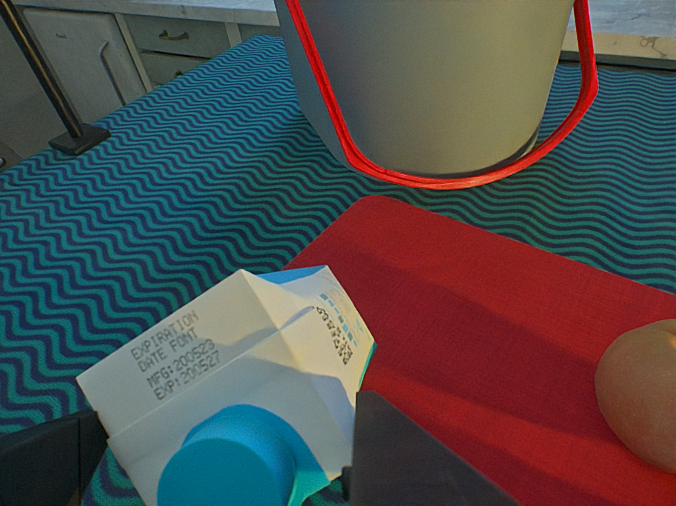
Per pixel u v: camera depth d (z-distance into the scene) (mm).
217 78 770
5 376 356
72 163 602
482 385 306
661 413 218
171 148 604
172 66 1537
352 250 417
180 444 118
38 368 359
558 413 286
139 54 1586
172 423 118
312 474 114
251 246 441
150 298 403
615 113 553
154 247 455
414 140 441
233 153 577
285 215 471
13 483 92
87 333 380
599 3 929
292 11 404
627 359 238
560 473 261
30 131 1968
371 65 402
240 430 106
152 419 118
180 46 1455
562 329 331
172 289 408
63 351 369
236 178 533
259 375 115
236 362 116
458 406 296
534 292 359
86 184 558
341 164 532
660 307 337
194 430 118
